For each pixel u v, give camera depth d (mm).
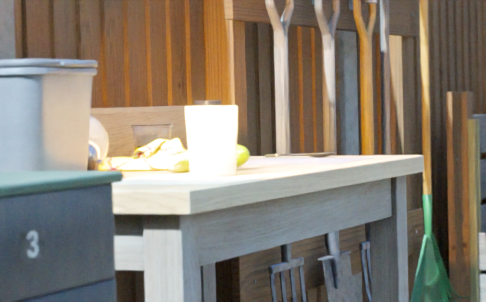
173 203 2036
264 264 3431
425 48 4448
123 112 2940
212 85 3357
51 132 2236
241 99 3370
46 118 2221
